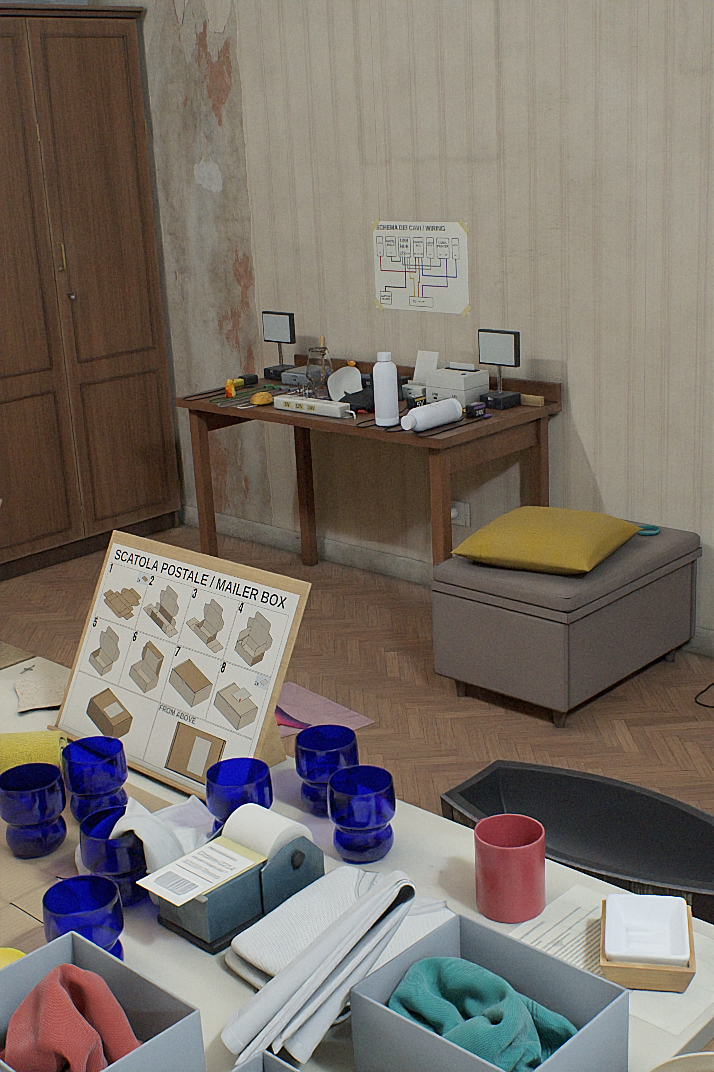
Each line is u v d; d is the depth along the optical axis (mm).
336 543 5196
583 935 1509
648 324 4019
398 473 4886
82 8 4972
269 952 1445
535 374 4352
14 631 4677
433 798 3379
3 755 1864
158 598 2014
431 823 1767
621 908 1491
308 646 4403
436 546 4019
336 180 4738
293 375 4759
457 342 4543
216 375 5453
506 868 1518
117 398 5415
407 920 1497
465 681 3869
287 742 3728
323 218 4827
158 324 5503
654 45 3781
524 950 1326
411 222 4550
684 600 4027
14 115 4870
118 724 2005
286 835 1578
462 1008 1308
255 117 4935
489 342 4205
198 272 5371
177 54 5139
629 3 3801
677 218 3866
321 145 4745
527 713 3828
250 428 5390
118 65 5156
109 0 5332
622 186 3963
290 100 4794
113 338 5352
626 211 3974
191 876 1529
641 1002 1391
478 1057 1168
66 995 1243
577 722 3755
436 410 3969
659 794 2821
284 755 1961
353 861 1686
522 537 3712
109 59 5122
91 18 5060
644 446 4135
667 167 3848
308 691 4049
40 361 5123
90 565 5348
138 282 5395
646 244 3956
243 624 1888
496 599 3706
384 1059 1259
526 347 4350
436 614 3882
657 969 1384
